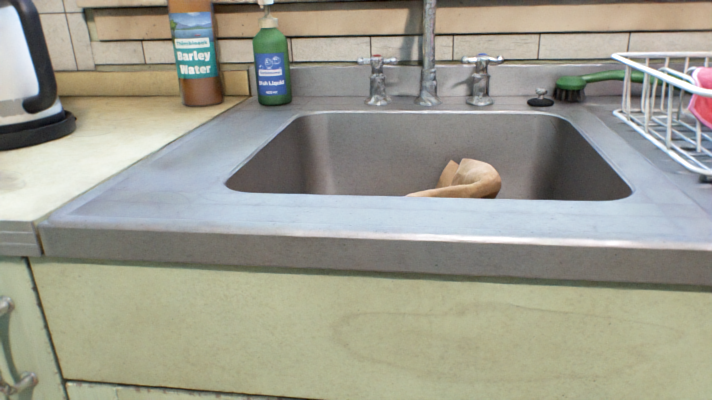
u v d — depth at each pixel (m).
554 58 0.944
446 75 0.969
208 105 0.959
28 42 0.670
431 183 0.907
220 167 0.622
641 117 0.818
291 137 0.840
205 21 0.901
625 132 0.739
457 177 0.787
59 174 0.609
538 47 0.941
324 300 0.485
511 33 0.945
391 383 0.509
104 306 0.523
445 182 0.882
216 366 0.531
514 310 0.462
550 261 0.428
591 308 0.451
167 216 0.489
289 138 0.829
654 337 0.453
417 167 0.902
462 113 0.864
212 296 0.501
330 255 0.454
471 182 0.760
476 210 0.482
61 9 1.035
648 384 0.470
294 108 0.921
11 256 0.516
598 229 0.438
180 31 0.895
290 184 0.824
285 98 0.945
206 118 0.860
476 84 0.897
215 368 0.532
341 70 0.992
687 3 0.877
